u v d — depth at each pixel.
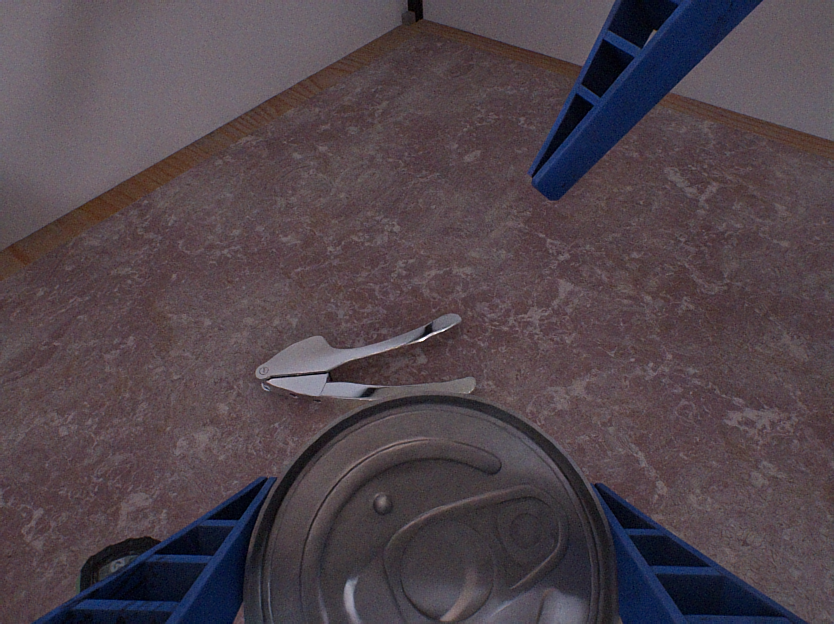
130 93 0.665
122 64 0.642
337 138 0.743
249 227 0.635
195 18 0.682
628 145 0.692
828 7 0.597
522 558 0.099
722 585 0.084
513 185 0.655
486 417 0.105
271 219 0.642
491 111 0.763
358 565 0.098
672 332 0.503
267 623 0.095
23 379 0.514
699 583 0.085
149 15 0.639
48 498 0.436
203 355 0.519
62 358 0.527
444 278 0.564
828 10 0.599
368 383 0.488
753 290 0.529
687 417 0.448
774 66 0.665
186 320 0.549
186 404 0.485
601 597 0.099
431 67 0.855
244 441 0.458
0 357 0.533
